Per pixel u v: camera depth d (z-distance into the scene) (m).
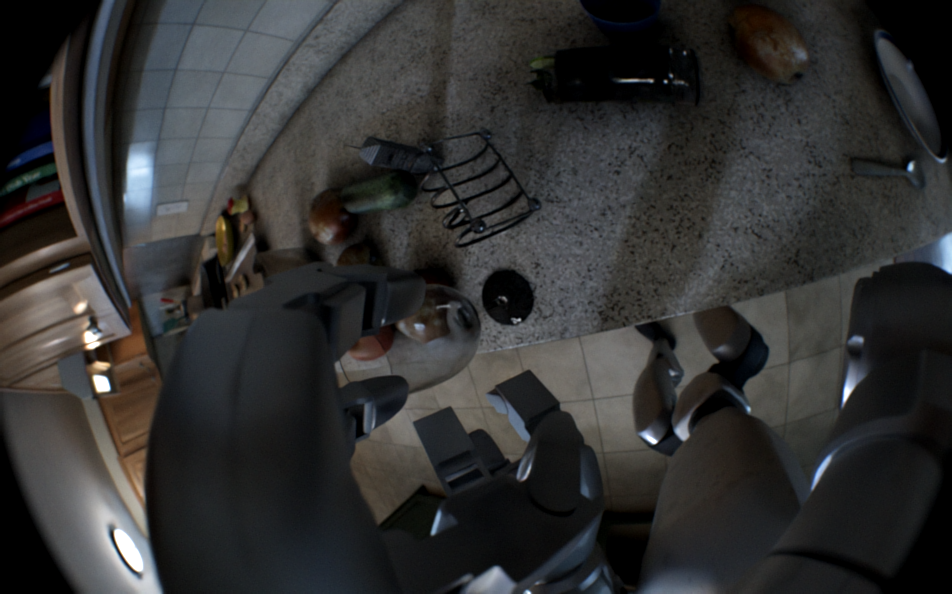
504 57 0.308
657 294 0.297
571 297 0.347
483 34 0.310
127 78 0.144
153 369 1.634
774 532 0.117
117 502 0.866
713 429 0.312
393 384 0.152
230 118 0.448
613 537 1.266
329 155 0.501
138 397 1.428
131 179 0.364
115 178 0.311
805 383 0.781
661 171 0.265
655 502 1.237
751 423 0.253
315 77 0.462
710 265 0.261
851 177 0.135
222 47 0.258
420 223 0.429
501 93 0.325
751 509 0.155
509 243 0.370
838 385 0.674
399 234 0.453
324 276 0.095
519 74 0.307
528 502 0.063
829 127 0.135
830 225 0.170
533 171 0.334
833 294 0.663
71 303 0.192
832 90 0.110
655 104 0.246
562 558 0.066
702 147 0.235
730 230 0.242
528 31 0.283
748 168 0.214
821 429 0.730
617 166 0.287
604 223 0.310
